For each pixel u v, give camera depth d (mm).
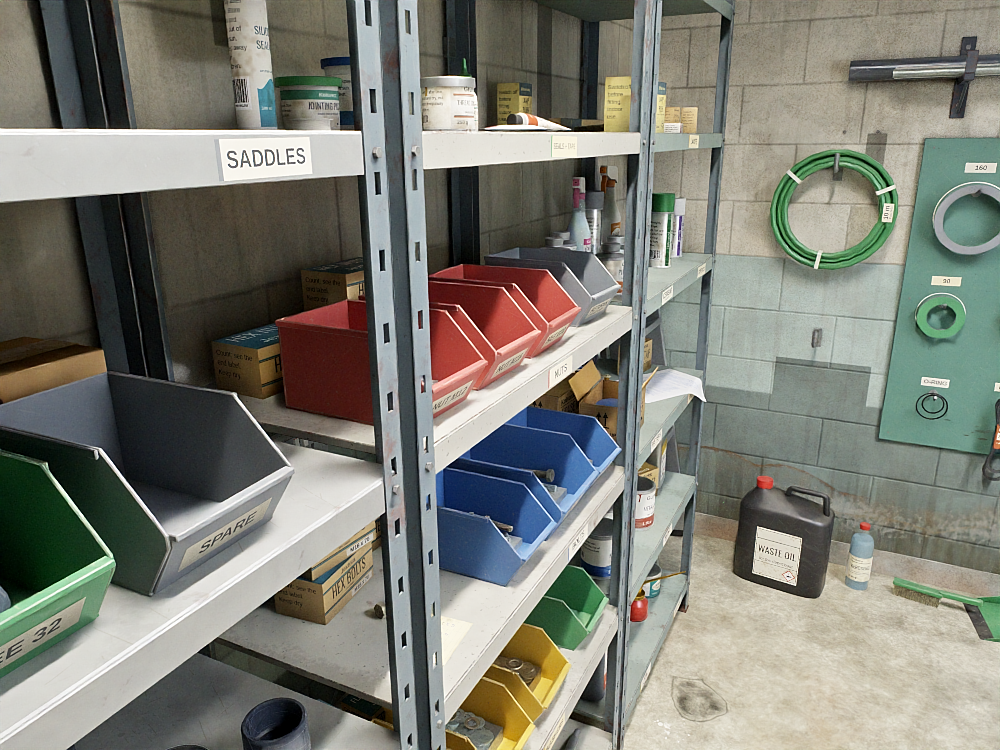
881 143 2508
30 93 861
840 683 2327
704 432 3070
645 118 1488
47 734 491
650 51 1461
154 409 754
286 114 1050
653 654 2271
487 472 1430
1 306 862
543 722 1487
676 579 2650
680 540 3155
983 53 2320
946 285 2523
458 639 1141
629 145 1422
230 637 1151
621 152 1385
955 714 2199
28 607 488
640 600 2416
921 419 2674
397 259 803
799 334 2796
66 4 869
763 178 2702
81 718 512
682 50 2704
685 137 1800
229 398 703
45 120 880
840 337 2735
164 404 745
